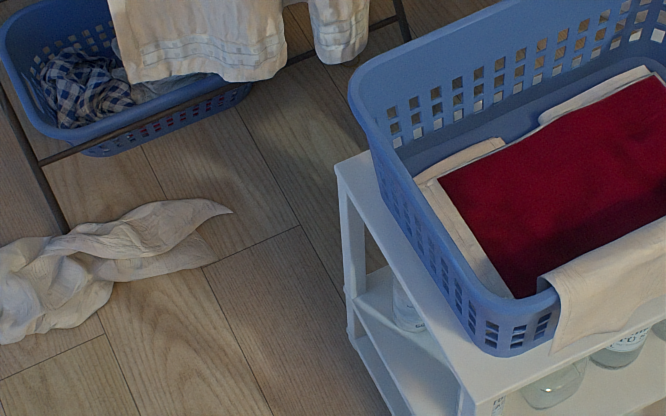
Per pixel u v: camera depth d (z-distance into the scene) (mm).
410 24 2278
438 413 1667
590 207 1391
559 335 1219
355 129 2159
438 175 1433
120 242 1969
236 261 2029
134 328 1973
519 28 1374
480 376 1322
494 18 1338
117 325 1977
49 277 1993
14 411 1908
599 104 1457
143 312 1987
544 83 1486
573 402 1669
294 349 1941
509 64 1419
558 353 1333
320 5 1637
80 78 2119
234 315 1977
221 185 2109
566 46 1448
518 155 1439
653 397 1669
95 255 1955
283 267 2019
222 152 2145
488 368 1327
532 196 1410
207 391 1911
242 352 1942
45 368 1943
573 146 1426
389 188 1362
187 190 2106
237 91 2146
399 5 2056
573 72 1499
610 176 1399
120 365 1940
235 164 2130
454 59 1360
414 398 1680
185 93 2020
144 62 1691
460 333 1349
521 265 1361
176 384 1919
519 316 1153
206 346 1951
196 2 1625
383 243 1413
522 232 1385
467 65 1380
